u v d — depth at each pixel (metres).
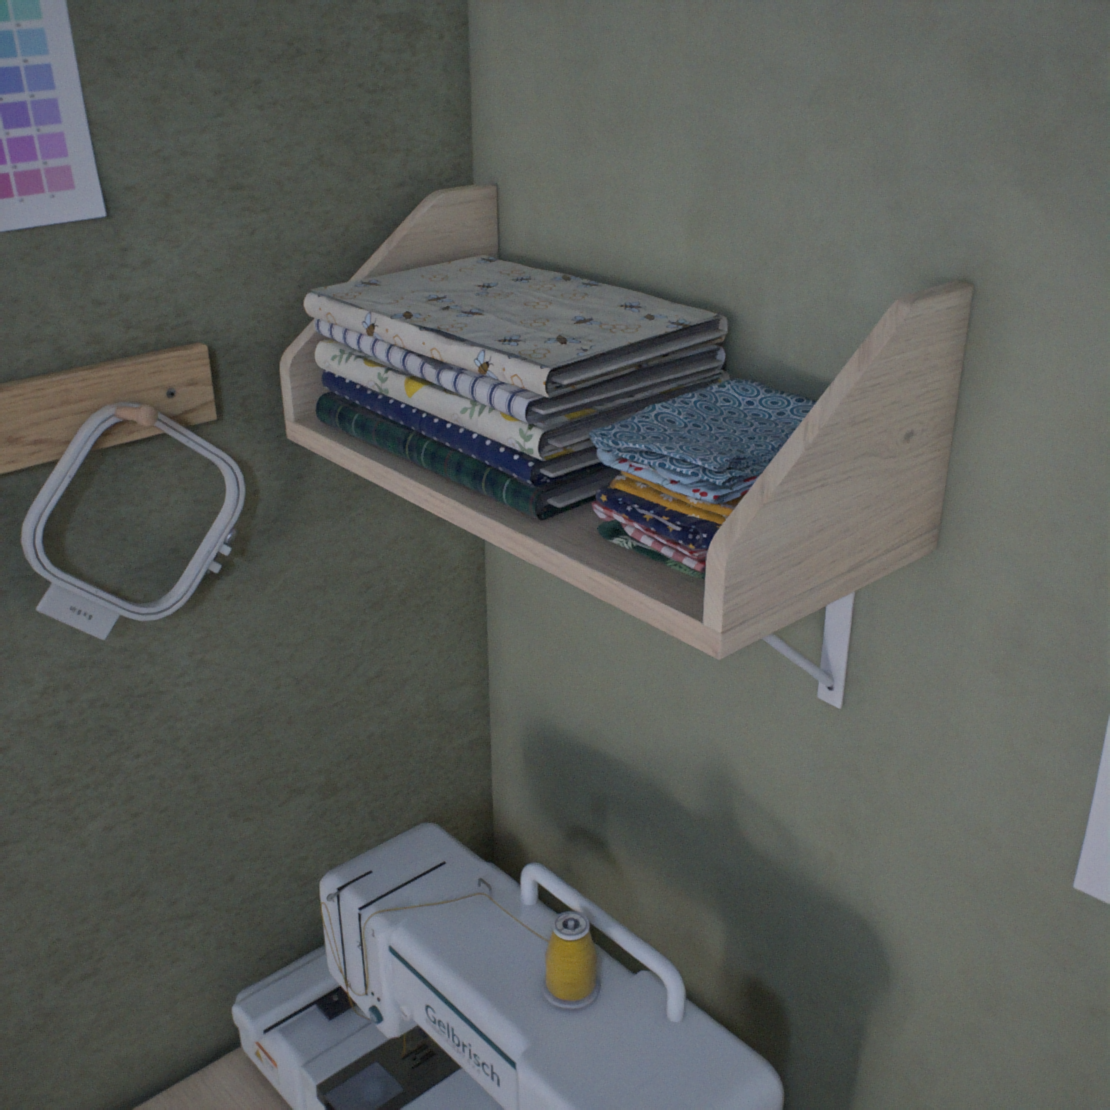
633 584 0.760
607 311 0.905
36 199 0.858
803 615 0.758
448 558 1.222
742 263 0.898
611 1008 0.878
